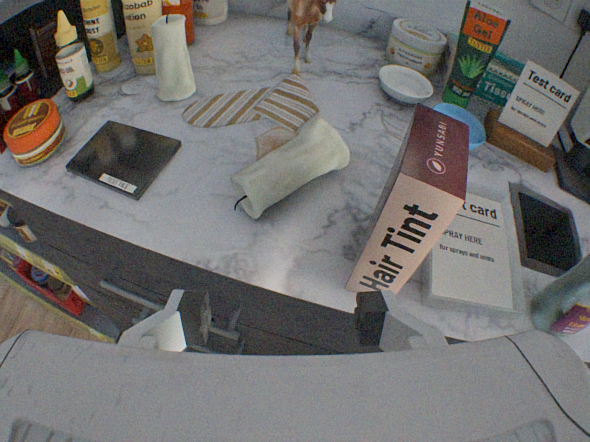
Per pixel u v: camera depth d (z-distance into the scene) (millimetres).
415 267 245
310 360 95
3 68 591
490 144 451
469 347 95
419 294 312
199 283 391
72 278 622
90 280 567
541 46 476
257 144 404
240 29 581
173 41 378
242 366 92
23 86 533
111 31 442
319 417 76
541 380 75
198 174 374
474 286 308
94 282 566
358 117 448
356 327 146
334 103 462
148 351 96
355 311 148
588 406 57
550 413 64
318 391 84
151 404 77
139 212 341
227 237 333
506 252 333
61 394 74
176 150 388
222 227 339
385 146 421
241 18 613
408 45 497
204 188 364
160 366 90
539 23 441
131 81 473
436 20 539
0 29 640
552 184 422
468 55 414
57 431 64
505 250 334
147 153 376
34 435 61
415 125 213
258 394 83
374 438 69
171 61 399
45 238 479
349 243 339
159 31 362
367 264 268
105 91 459
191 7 488
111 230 327
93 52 455
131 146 381
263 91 461
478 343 96
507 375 81
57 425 64
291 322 403
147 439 67
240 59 514
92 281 566
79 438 64
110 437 65
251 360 95
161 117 425
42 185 353
